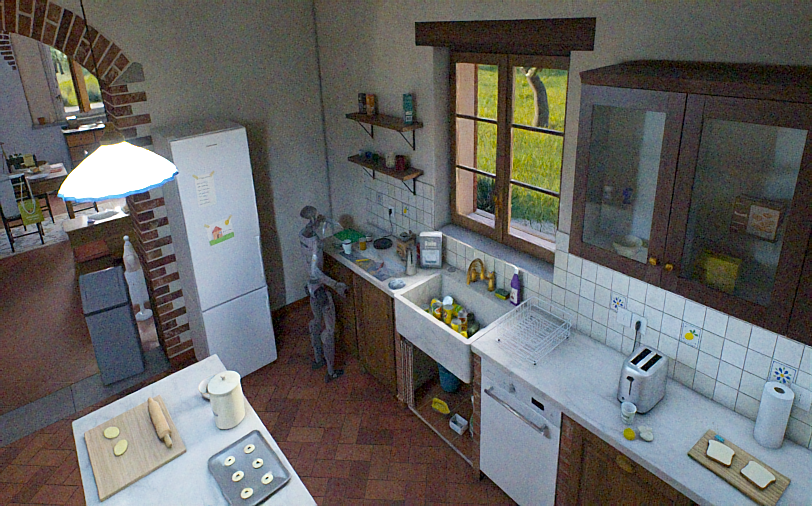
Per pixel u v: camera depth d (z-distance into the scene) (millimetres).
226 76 4321
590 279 2895
